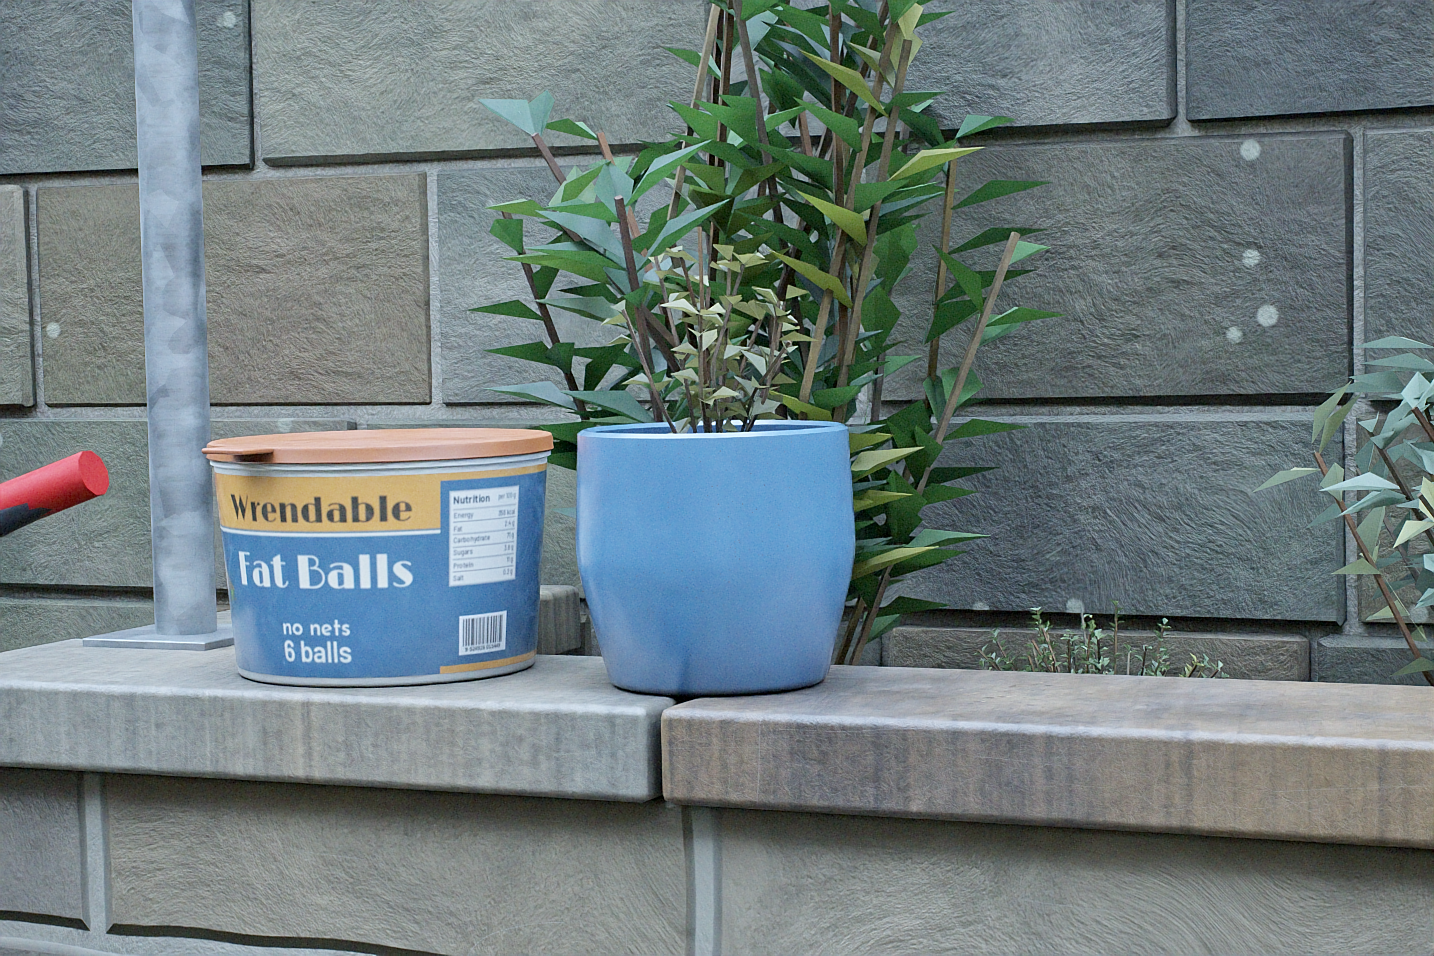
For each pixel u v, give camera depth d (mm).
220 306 2290
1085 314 1999
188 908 1676
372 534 1609
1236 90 1942
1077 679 1591
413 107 2203
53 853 1712
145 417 2329
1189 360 1971
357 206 2231
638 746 1528
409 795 1610
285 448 1610
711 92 1977
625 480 1544
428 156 2202
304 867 1642
